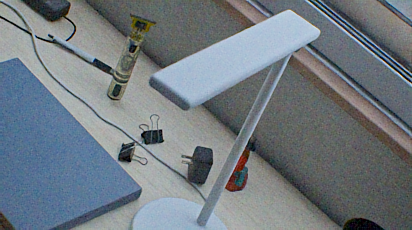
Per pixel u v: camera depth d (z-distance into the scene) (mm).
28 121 1511
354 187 1586
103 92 1659
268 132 1666
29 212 1379
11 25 1707
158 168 1570
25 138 1482
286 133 1642
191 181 1561
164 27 1743
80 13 1798
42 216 1382
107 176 1483
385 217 1564
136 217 1454
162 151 1602
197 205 1515
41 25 1735
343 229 1453
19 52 1662
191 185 1567
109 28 1794
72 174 1461
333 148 1589
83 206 1422
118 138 1590
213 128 1687
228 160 1408
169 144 1620
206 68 1071
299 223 1586
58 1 1754
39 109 1539
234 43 1143
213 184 1586
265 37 1187
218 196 1450
